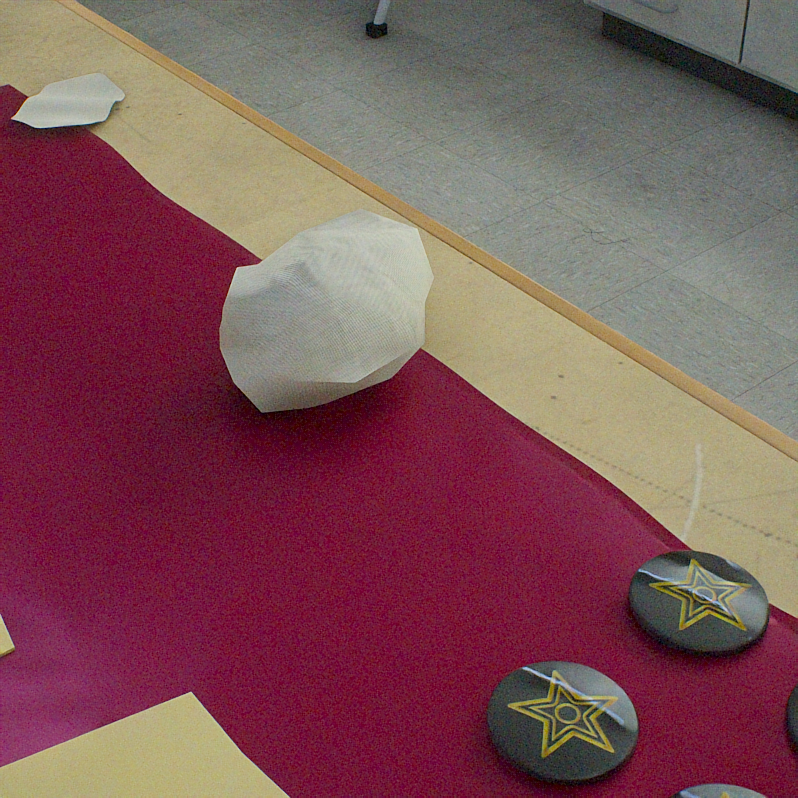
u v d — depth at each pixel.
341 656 0.567
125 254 0.806
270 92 2.990
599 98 2.941
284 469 0.658
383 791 0.516
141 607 0.590
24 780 0.521
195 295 0.772
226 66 3.093
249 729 0.539
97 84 0.971
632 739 0.526
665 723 0.538
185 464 0.662
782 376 2.188
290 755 0.530
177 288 0.778
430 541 0.618
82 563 0.611
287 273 0.676
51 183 0.871
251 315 0.669
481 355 0.726
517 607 0.587
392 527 0.626
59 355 0.731
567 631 0.576
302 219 0.834
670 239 2.505
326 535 0.622
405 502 0.638
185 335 0.743
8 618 0.587
